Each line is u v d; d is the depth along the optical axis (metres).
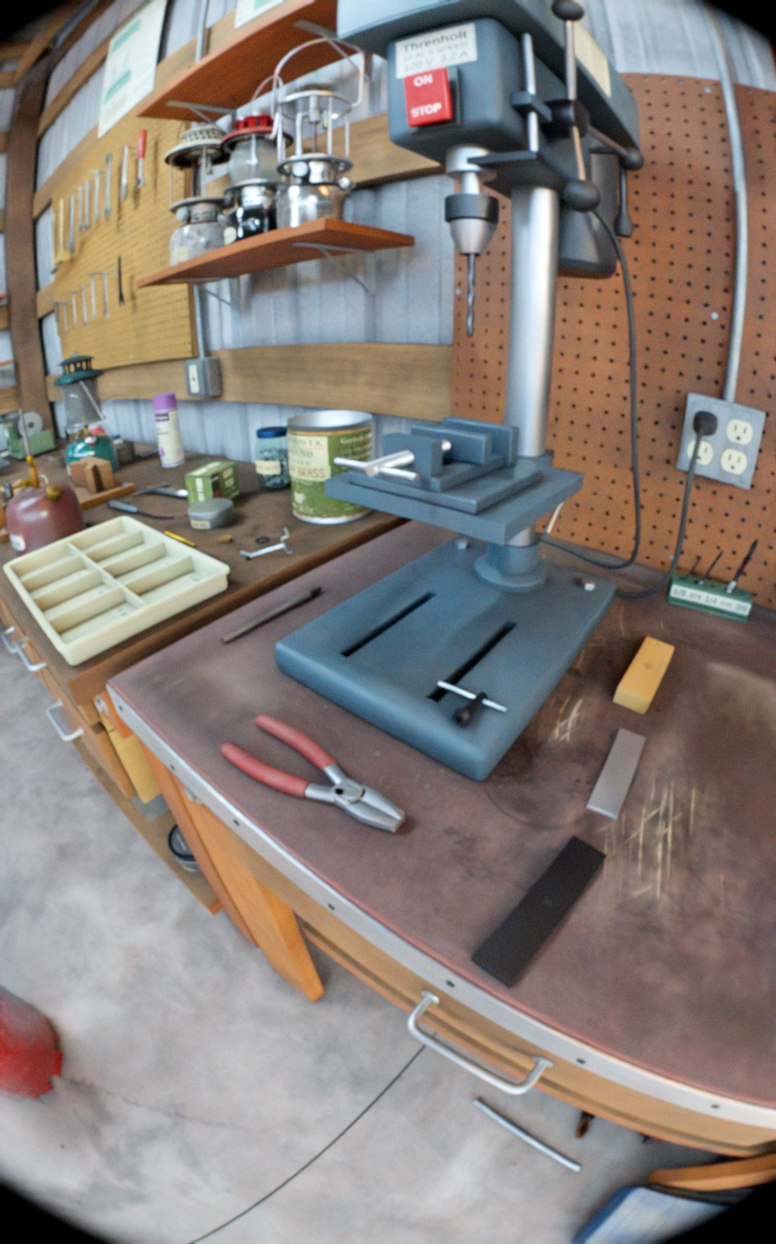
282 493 1.016
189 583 0.676
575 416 0.679
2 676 1.897
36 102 1.172
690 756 0.385
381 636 0.492
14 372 2.063
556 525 0.779
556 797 0.362
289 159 0.573
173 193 0.962
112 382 1.591
